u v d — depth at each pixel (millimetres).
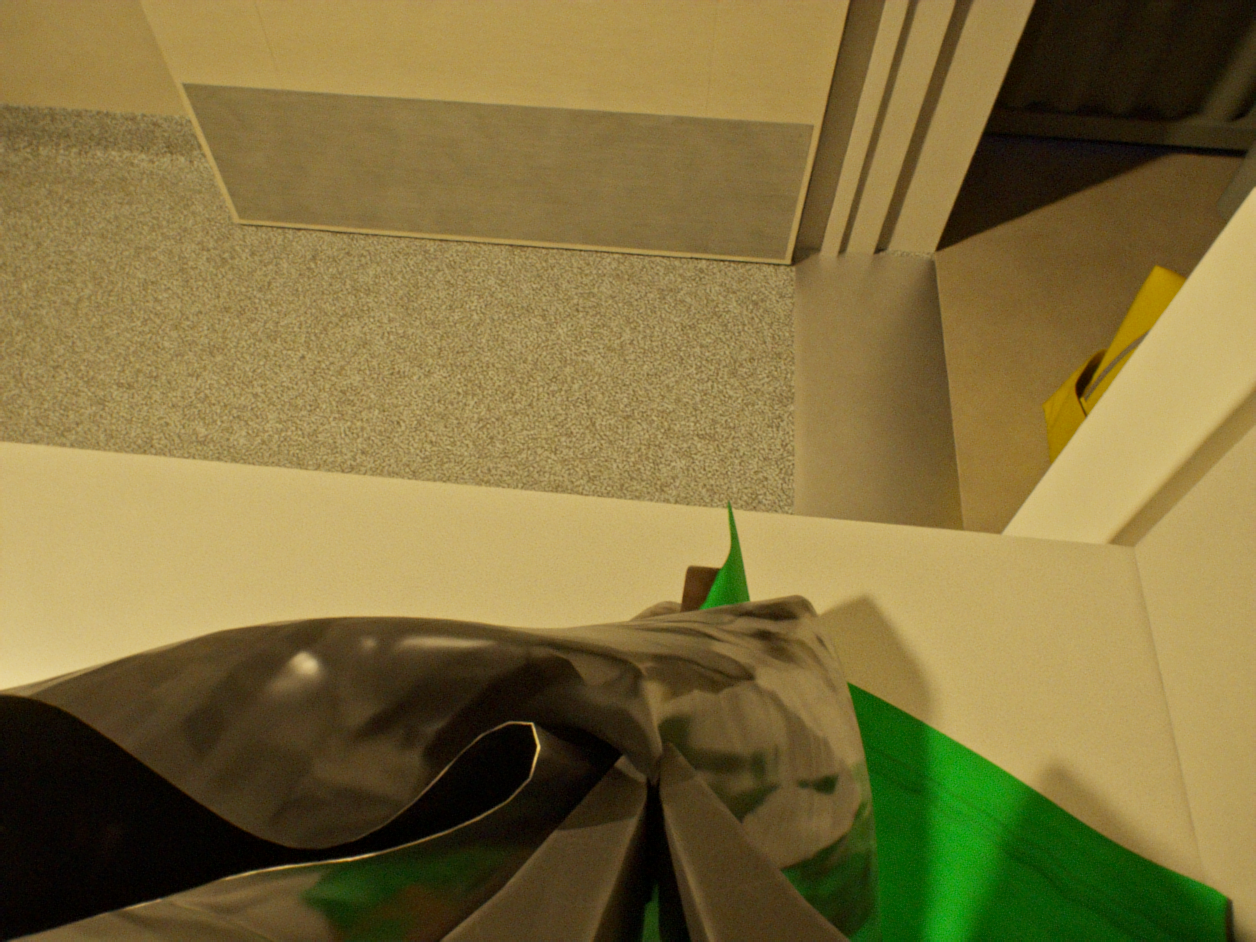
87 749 135
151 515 376
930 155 1538
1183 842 310
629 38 1348
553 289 1661
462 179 1594
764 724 145
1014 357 1580
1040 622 352
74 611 354
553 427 1503
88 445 1483
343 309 1635
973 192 1795
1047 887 301
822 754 166
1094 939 291
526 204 1626
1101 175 1821
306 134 1548
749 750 139
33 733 129
